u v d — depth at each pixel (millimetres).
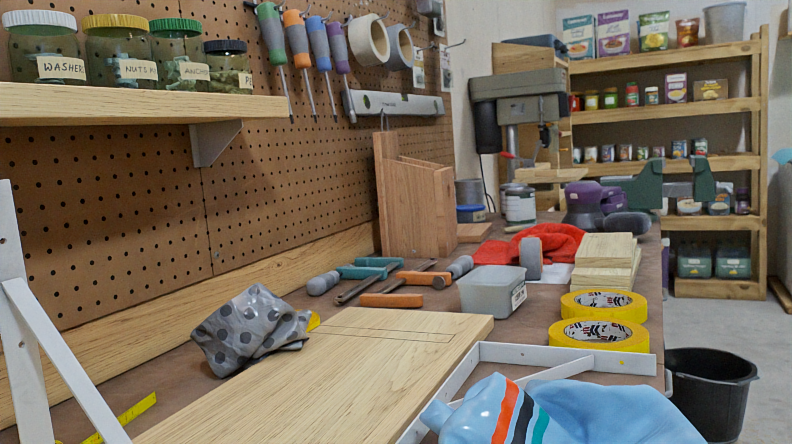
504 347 692
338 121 1267
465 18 2224
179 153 845
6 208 431
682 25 3811
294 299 1056
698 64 3901
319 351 730
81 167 701
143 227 785
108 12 739
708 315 3411
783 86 3758
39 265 652
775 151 3833
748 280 3669
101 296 724
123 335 758
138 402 665
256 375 668
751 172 3820
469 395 487
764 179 3479
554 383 491
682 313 3480
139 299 777
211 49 830
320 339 774
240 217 967
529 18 3346
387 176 1316
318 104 1194
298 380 645
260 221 1015
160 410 640
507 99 2184
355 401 582
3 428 618
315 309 982
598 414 470
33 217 647
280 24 997
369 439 506
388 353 705
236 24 964
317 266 1189
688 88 3976
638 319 787
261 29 990
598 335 747
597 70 3757
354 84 1337
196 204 875
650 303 876
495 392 462
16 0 633
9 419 624
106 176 733
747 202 3594
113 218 742
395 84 1546
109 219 736
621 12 3710
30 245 643
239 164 966
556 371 623
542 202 2586
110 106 604
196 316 877
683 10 3915
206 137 867
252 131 998
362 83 1373
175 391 688
